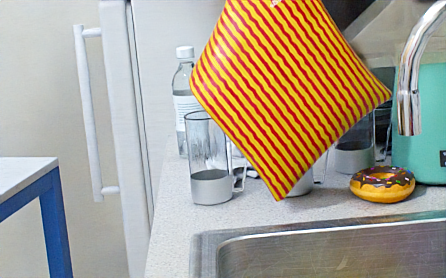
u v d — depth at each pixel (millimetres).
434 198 1624
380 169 1676
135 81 2175
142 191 2217
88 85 2207
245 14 1532
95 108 3013
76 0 2944
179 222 1623
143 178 2215
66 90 3001
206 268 1420
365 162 1779
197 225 1602
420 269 1538
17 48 2973
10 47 2972
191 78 1564
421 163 1668
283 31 1534
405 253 1534
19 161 1974
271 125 1544
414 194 1651
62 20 2956
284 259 1535
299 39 1539
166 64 2156
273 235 1530
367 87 1588
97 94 3004
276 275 1539
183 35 2143
